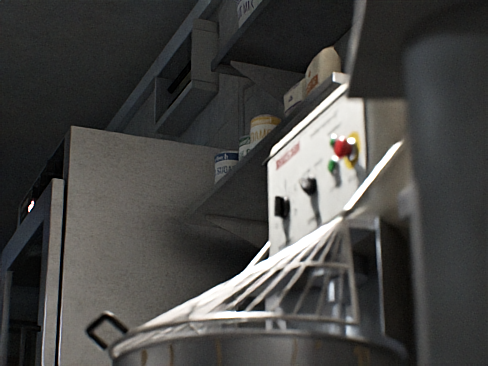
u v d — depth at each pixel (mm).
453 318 881
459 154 918
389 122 1826
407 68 1001
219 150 3594
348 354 1656
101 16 4862
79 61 5242
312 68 2753
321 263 1677
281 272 1963
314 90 2597
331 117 1957
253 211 3274
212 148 3587
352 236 1787
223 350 1623
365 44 1021
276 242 2107
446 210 912
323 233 1725
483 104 921
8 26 4937
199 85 4354
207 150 3578
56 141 6089
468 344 865
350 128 1883
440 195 921
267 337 1624
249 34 3393
